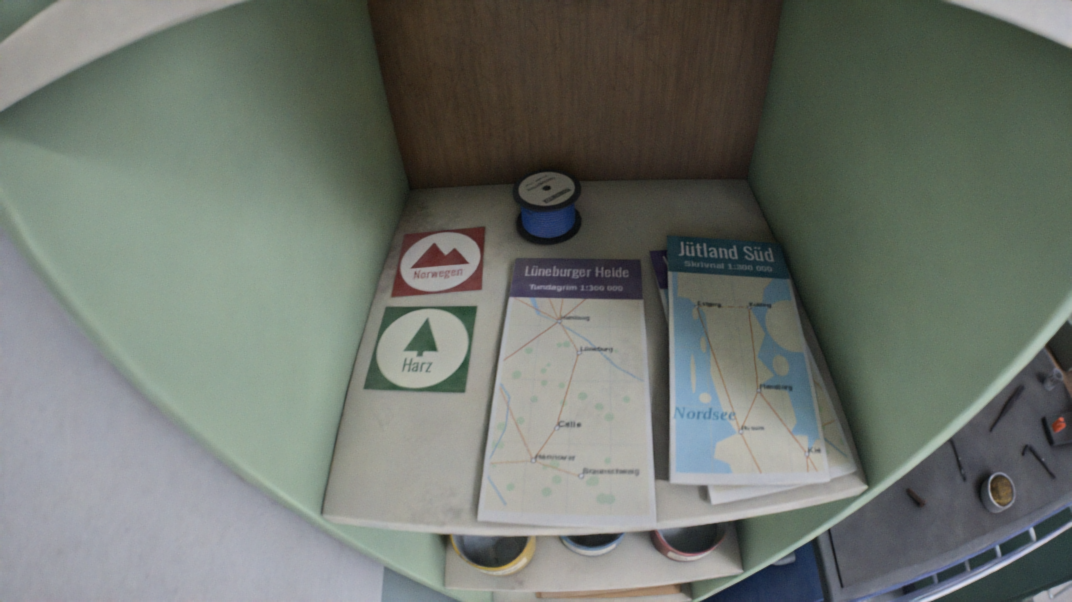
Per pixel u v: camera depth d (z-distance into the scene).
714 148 0.544
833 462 0.315
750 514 0.306
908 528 0.514
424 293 0.441
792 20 0.405
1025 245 0.172
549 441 0.335
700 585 0.780
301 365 0.297
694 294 0.427
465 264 0.468
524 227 0.501
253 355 0.240
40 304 0.110
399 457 0.327
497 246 0.488
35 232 0.092
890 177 0.289
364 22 0.396
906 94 0.259
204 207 0.199
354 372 0.378
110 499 0.131
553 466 0.322
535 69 0.466
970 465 0.566
